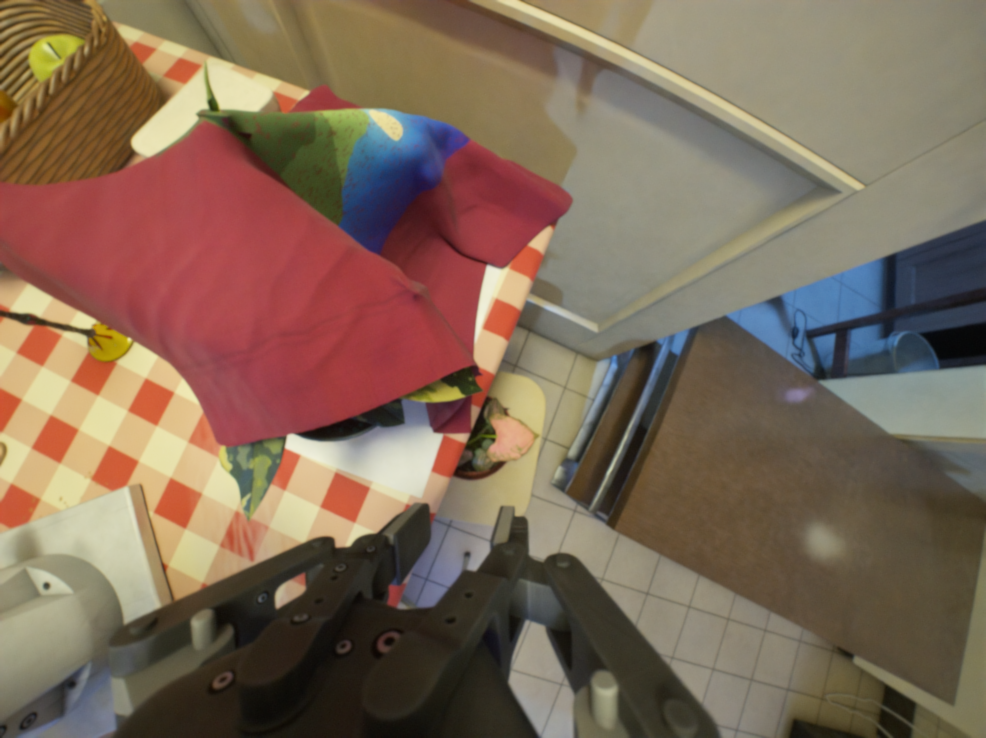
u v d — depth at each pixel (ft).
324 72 1.274
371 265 0.379
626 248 1.638
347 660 0.182
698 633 3.216
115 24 0.971
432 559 3.059
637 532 1.912
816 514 2.084
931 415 2.246
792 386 2.238
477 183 0.862
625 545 3.300
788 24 0.608
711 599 3.300
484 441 1.542
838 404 2.270
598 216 1.505
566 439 3.424
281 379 0.346
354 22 1.003
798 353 4.014
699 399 2.117
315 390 0.363
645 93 0.905
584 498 2.816
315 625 0.182
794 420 2.191
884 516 2.156
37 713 0.511
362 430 0.586
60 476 0.721
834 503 2.118
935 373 2.314
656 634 3.166
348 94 1.333
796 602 1.952
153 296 0.303
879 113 0.669
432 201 0.767
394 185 0.635
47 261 0.289
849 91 0.661
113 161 0.847
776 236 1.133
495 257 0.937
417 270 0.854
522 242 0.980
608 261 1.816
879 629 1.990
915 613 2.048
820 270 1.173
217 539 0.751
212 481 0.774
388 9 0.933
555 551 3.209
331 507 0.802
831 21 0.573
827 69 0.645
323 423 0.379
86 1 0.699
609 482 2.344
